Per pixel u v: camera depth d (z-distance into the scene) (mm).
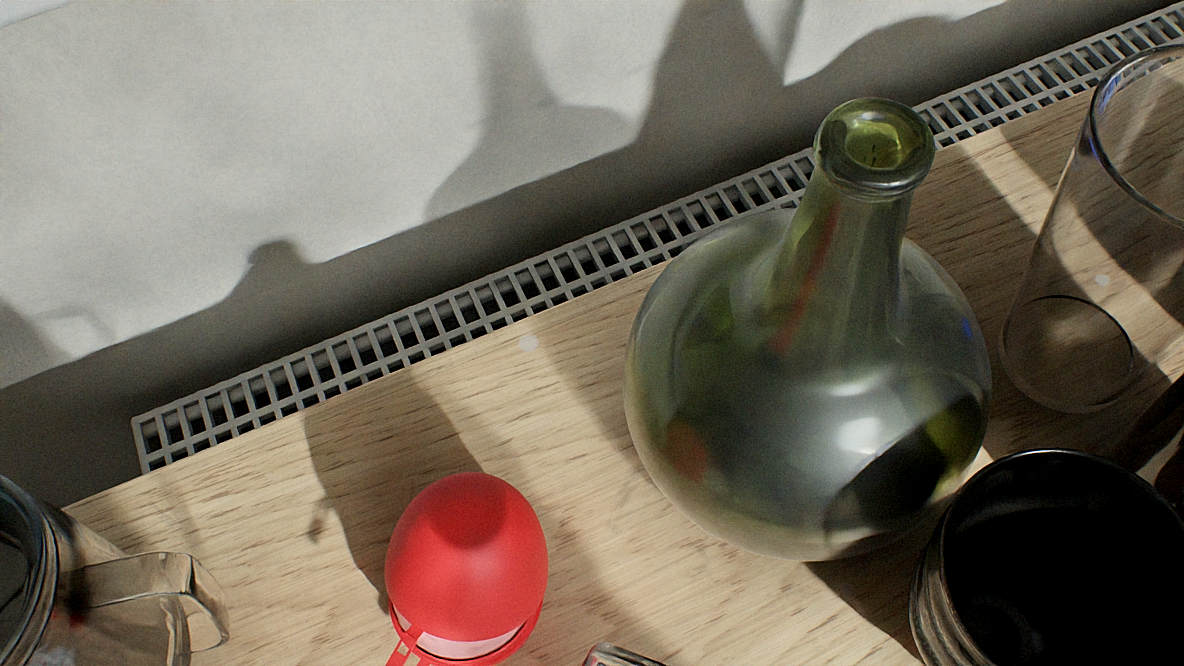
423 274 664
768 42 621
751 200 663
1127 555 334
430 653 364
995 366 447
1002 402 438
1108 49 716
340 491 434
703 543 413
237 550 423
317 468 440
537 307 635
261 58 473
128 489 440
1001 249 478
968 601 389
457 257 665
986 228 485
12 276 514
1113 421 430
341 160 549
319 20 469
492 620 343
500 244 674
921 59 707
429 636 352
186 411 611
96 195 496
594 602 404
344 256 615
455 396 454
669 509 422
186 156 501
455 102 550
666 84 613
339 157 546
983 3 683
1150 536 320
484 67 538
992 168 503
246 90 484
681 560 410
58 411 618
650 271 483
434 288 682
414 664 395
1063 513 348
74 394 611
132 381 625
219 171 518
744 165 721
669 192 709
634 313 471
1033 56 768
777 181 672
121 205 508
